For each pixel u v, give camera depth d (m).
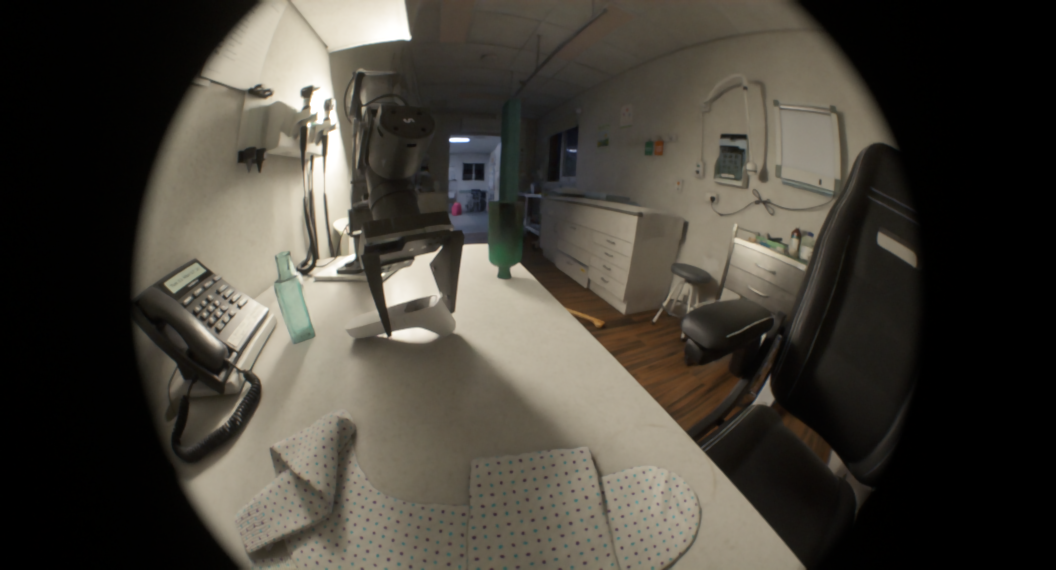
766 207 1.024
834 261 0.197
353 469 0.111
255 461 0.071
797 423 0.666
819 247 0.235
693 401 1.027
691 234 1.725
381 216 0.220
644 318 1.890
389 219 0.209
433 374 0.222
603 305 2.085
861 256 0.142
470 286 0.433
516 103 2.260
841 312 0.190
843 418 0.126
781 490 0.151
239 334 0.154
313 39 0.222
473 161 9.224
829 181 0.472
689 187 1.644
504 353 0.264
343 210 0.865
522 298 0.398
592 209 2.123
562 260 2.813
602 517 0.099
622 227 1.771
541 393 0.212
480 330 0.304
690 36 0.879
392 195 0.222
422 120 0.186
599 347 0.282
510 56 1.846
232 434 0.074
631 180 2.315
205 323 0.103
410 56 1.517
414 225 0.226
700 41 0.883
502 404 0.197
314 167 0.546
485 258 0.604
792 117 0.546
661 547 0.074
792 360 0.260
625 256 1.783
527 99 3.226
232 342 0.136
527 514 0.103
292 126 0.297
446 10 0.916
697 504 0.095
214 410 0.076
